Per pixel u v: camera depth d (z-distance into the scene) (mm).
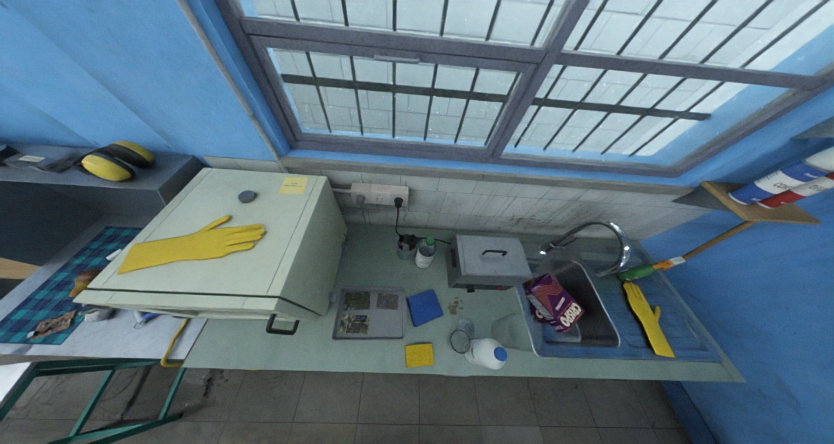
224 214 539
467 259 703
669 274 1394
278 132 601
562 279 1046
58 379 1198
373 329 727
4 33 403
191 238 480
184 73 455
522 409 1273
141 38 403
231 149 633
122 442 1074
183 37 400
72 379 1203
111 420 1118
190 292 425
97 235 893
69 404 1142
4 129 594
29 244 771
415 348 680
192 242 472
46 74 464
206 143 616
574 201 795
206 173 623
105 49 421
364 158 670
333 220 745
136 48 418
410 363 654
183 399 1188
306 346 685
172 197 600
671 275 1383
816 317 900
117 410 1142
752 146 578
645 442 1224
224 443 1098
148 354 664
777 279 998
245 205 561
